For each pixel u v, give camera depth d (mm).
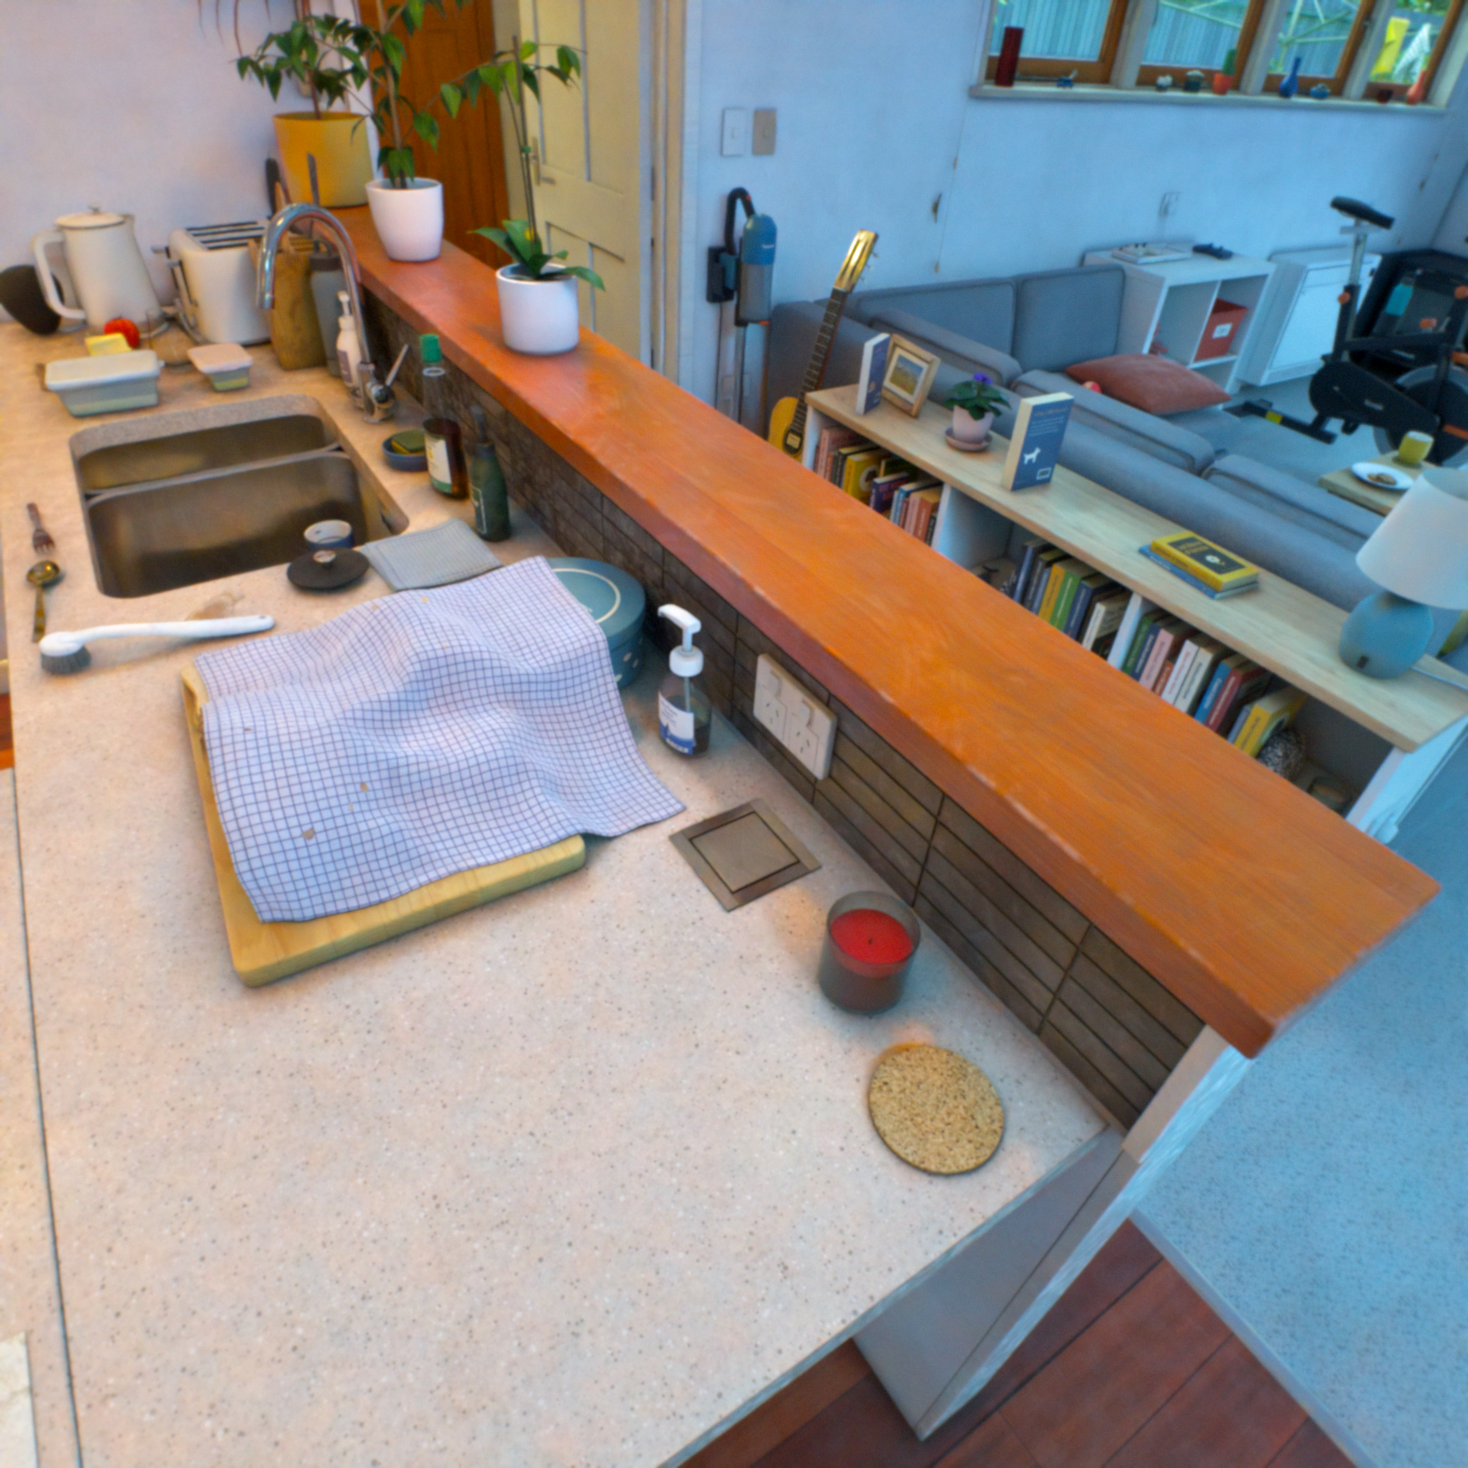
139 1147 622
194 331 1886
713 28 2397
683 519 905
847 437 2500
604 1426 517
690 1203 617
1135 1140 646
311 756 770
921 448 2196
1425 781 1734
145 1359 526
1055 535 1895
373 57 4336
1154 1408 1286
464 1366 536
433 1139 641
